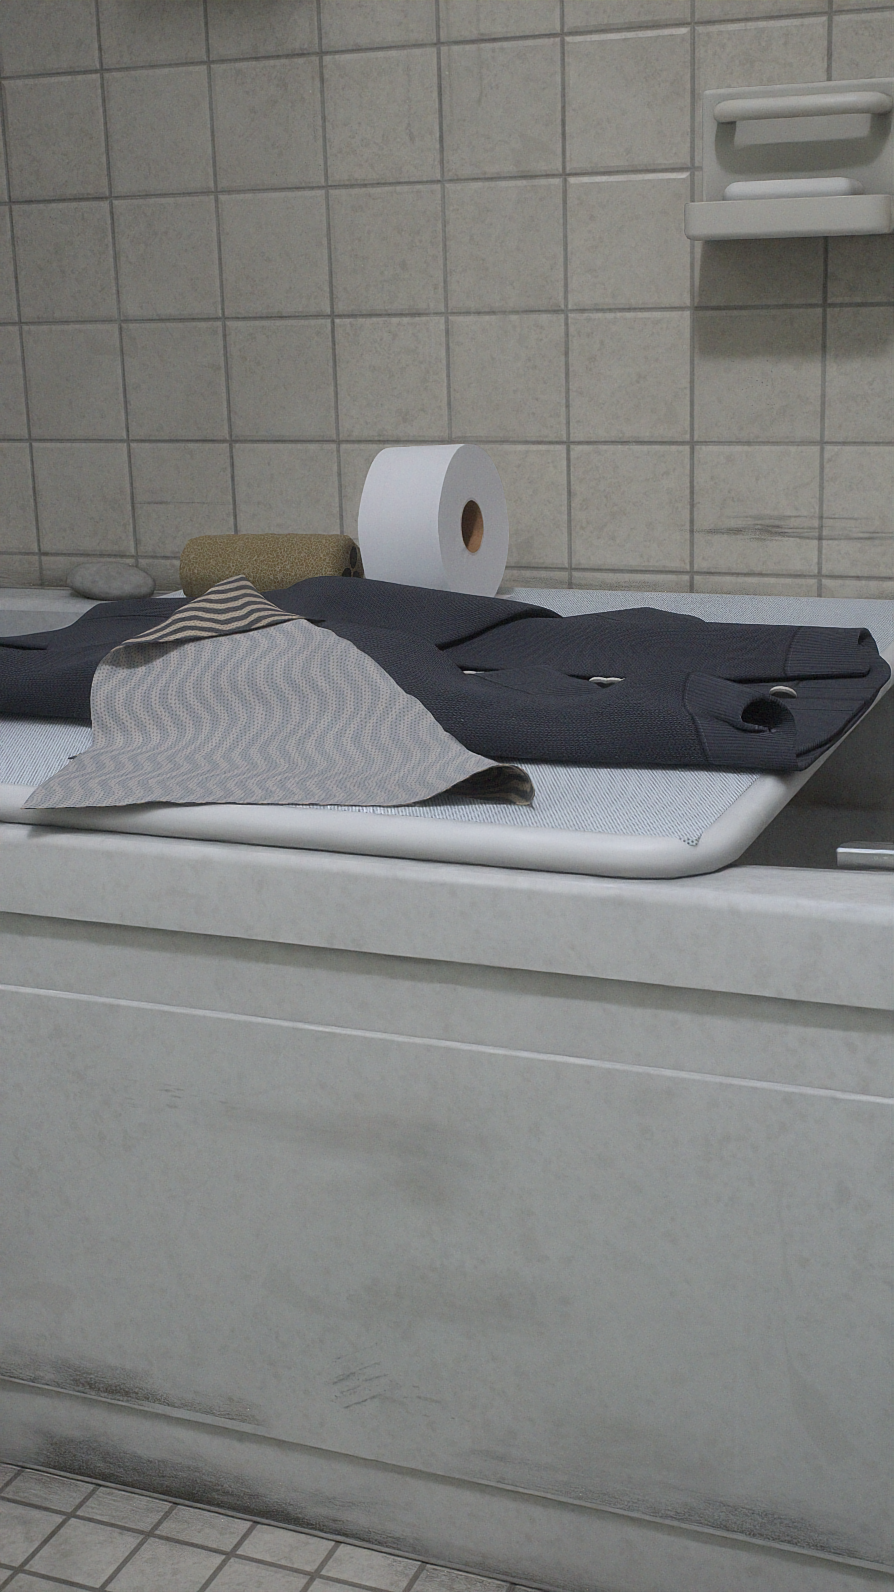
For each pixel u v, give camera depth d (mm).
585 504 1662
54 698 1188
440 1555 1062
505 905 941
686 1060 932
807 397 1568
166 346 1776
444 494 1489
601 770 1056
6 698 1202
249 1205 1048
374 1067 996
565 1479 1014
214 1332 1079
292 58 1662
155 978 1038
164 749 1121
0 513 1889
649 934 916
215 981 1024
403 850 970
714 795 999
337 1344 1048
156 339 1778
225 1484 1108
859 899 891
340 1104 1009
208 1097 1040
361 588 1362
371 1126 1005
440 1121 989
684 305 1588
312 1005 1005
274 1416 1077
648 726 1045
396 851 972
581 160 1590
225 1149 1045
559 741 1061
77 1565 1077
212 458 1787
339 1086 1007
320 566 1552
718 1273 950
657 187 1572
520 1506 1033
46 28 1743
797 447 1581
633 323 1607
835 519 1584
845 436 1565
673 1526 1000
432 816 977
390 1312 1030
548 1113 964
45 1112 1086
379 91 1640
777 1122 918
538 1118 966
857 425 1559
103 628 1430
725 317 1577
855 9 1483
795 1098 911
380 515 1502
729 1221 940
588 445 1648
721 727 1037
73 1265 1106
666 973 918
